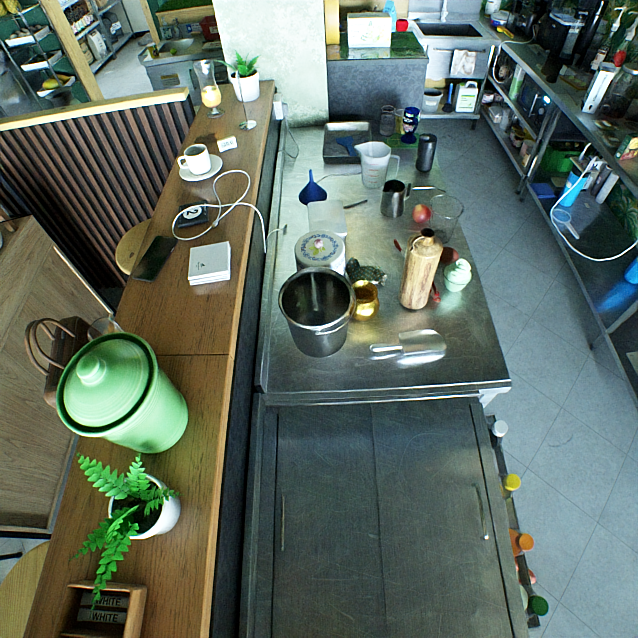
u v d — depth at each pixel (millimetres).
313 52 1475
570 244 2179
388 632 657
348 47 1618
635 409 1731
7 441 1324
